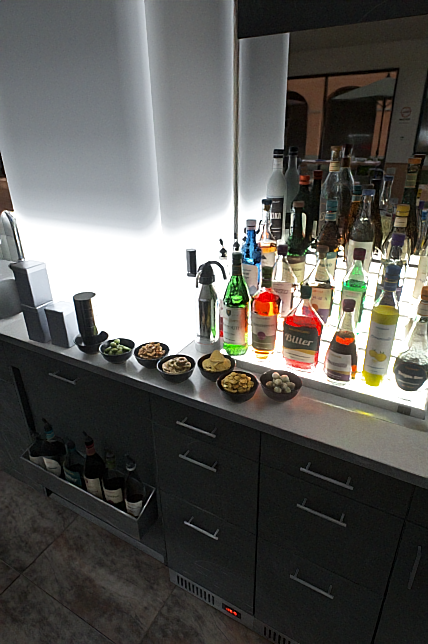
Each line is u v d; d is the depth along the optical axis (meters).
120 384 1.305
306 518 1.121
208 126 1.250
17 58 1.168
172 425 1.255
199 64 1.148
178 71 1.075
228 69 1.284
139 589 1.643
